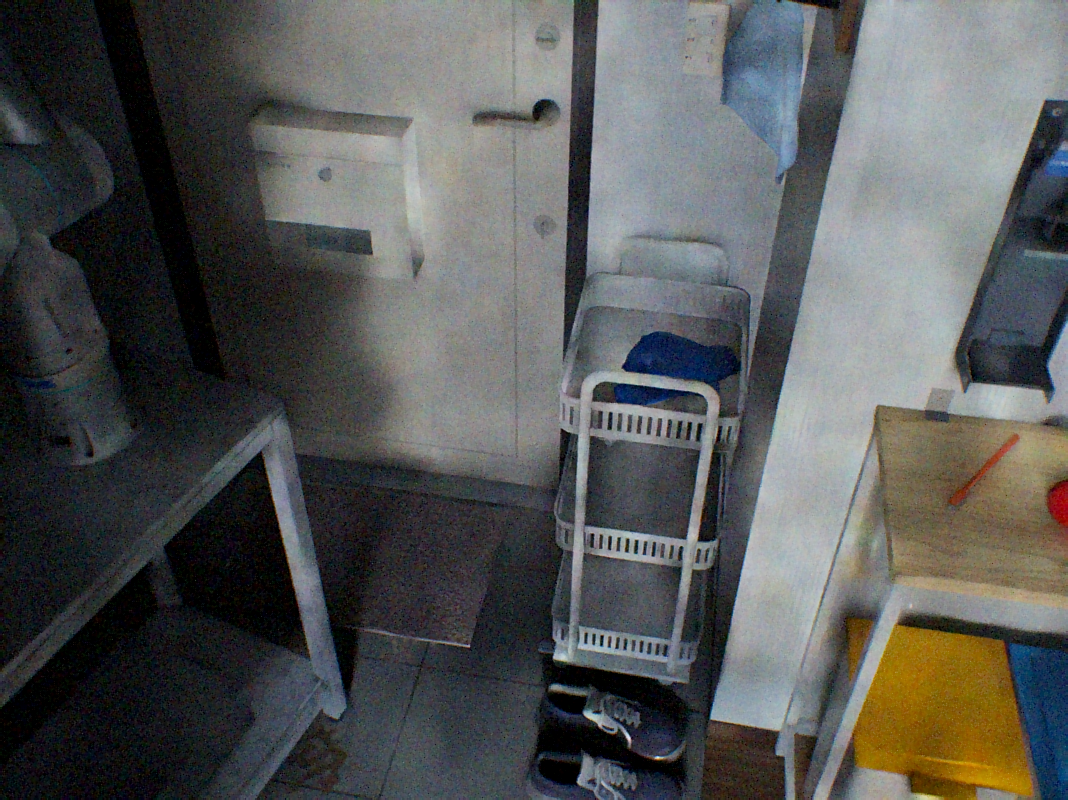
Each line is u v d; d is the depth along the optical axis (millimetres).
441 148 1951
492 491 2504
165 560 1984
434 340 2266
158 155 2027
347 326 2286
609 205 1903
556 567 2329
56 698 2057
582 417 1624
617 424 1652
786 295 1519
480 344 2250
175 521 1346
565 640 2057
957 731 1477
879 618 1241
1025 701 1523
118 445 1401
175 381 1523
